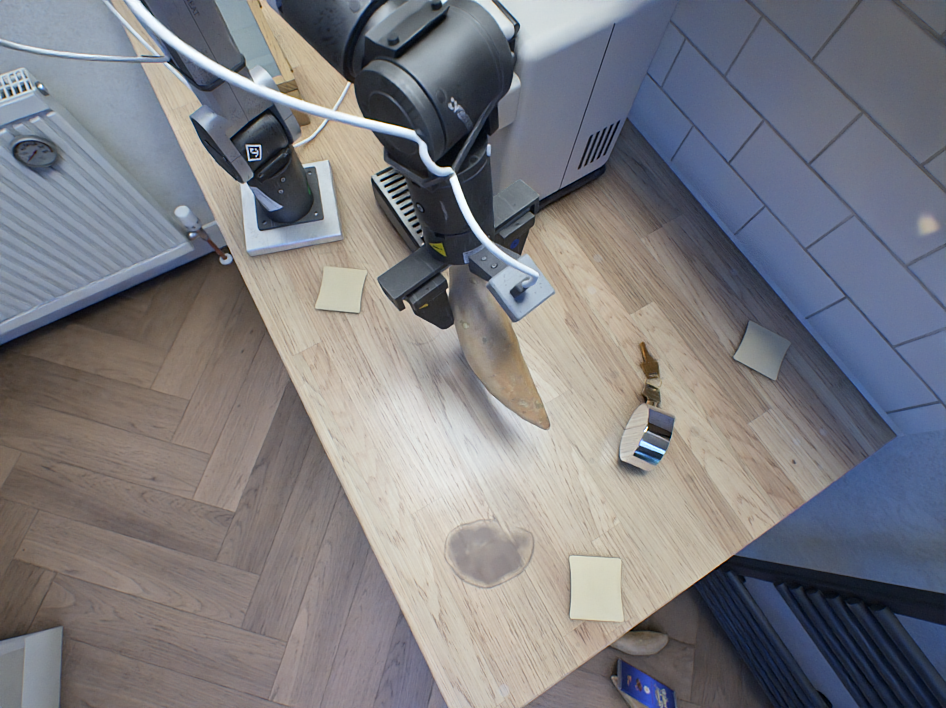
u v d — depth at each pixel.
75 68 0.998
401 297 0.356
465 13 0.235
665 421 0.507
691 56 0.587
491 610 0.505
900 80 0.417
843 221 0.519
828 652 0.792
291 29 0.766
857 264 0.528
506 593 0.511
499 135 0.502
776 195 0.575
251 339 1.547
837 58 0.451
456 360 0.594
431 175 0.271
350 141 0.698
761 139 0.558
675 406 0.584
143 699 1.222
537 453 0.560
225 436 1.444
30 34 0.914
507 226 0.383
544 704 1.248
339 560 1.343
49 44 0.942
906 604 0.600
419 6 0.232
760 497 0.552
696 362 0.604
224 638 1.272
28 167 1.022
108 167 1.111
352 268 0.631
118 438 1.431
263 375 1.509
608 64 0.465
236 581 1.317
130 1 0.186
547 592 0.512
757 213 0.611
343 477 0.544
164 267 1.592
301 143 0.678
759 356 0.602
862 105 0.451
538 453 0.560
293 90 0.647
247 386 1.496
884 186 0.467
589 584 0.510
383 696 1.242
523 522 0.535
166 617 1.283
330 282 0.616
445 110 0.232
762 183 0.584
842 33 0.438
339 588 1.320
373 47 0.227
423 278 0.357
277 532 1.361
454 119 0.239
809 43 0.466
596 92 0.495
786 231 0.587
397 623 1.297
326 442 0.556
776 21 0.483
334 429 0.561
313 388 0.576
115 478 1.394
